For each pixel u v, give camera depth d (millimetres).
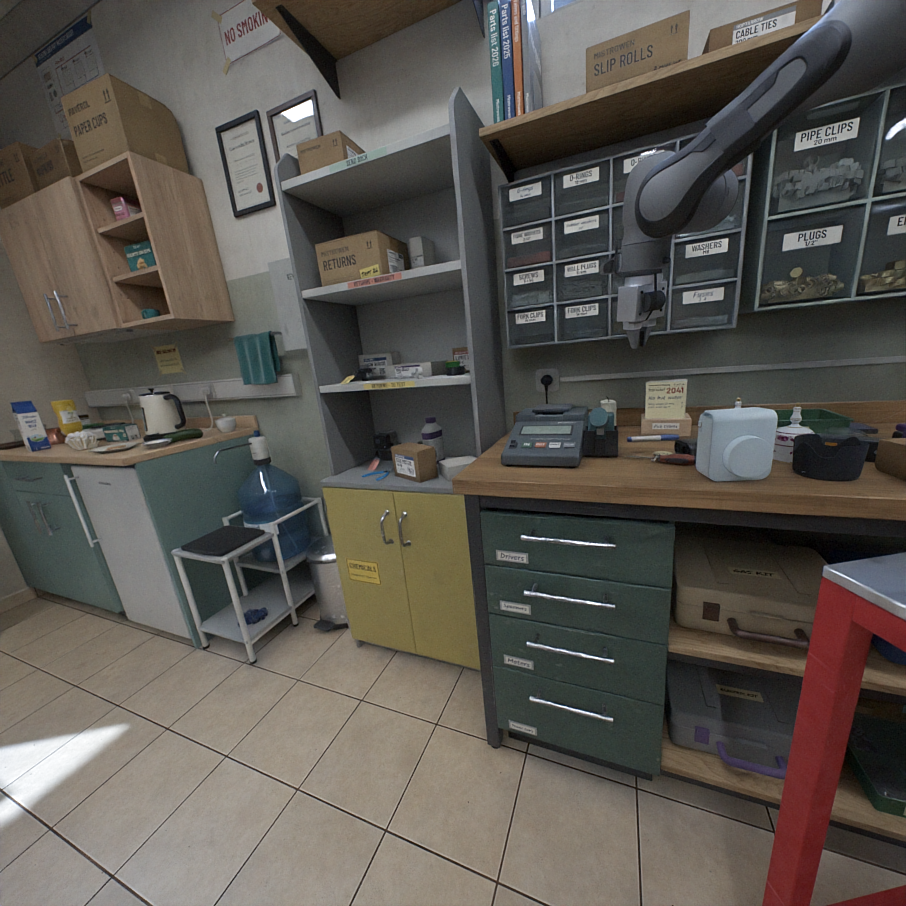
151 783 1125
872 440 750
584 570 852
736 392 1153
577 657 922
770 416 687
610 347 1247
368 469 1463
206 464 1695
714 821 920
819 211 876
